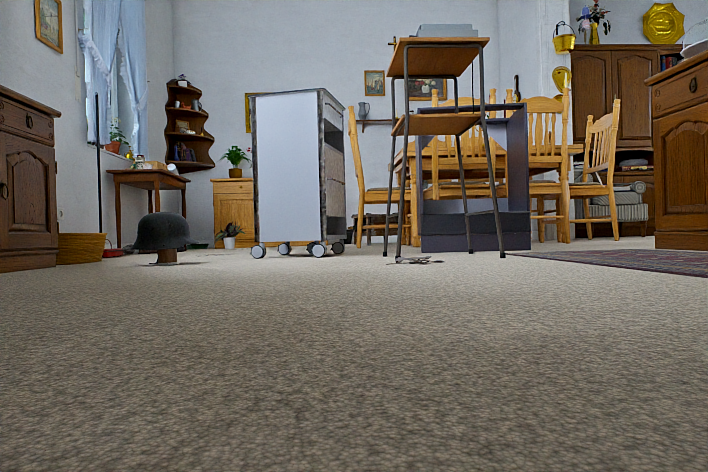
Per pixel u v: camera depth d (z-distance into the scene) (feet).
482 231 8.648
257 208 8.358
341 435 0.946
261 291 3.435
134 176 12.099
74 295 3.519
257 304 2.789
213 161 18.004
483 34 18.704
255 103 8.354
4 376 1.433
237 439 0.941
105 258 10.520
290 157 8.231
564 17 15.027
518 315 2.198
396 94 18.493
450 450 0.868
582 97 17.612
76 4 10.864
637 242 11.038
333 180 8.433
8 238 6.419
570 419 0.993
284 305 2.719
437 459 0.835
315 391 1.216
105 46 11.736
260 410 1.094
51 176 7.463
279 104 8.266
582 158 18.927
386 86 18.468
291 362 1.499
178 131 16.956
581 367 1.357
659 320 1.991
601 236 17.223
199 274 5.186
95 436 0.975
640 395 1.121
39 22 9.347
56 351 1.740
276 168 8.290
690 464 0.793
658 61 17.796
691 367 1.328
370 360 1.496
